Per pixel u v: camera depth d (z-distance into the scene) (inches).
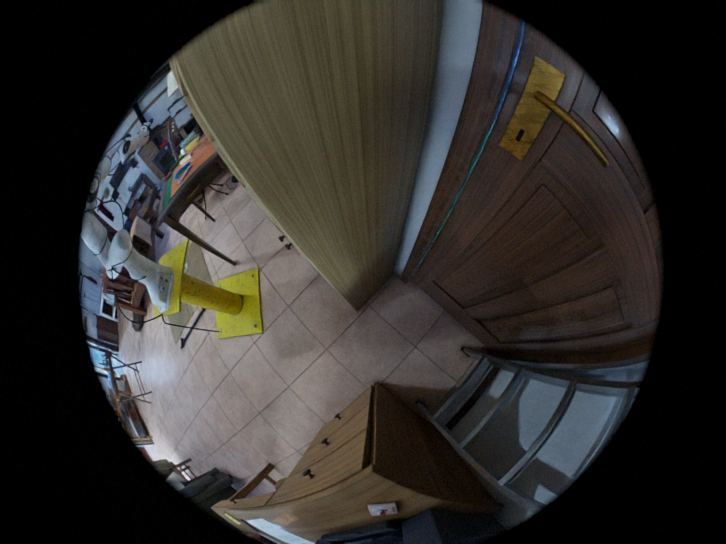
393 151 9.72
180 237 51.05
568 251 8.71
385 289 41.57
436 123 9.81
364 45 2.91
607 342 6.05
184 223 53.64
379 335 38.23
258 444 27.53
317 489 6.88
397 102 6.55
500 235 14.42
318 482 8.06
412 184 15.53
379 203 13.40
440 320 38.77
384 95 5.73
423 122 9.30
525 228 11.52
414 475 8.84
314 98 4.06
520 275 15.30
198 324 38.88
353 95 4.88
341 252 14.23
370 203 12.38
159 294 15.53
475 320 30.92
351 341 37.94
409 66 4.73
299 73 2.90
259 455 25.95
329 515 4.64
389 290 41.47
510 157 8.41
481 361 25.88
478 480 10.18
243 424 29.49
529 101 4.14
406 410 29.03
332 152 6.66
